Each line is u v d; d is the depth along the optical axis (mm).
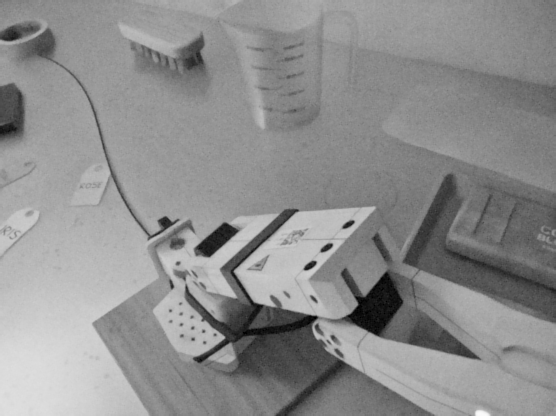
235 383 398
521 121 596
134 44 846
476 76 673
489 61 677
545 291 437
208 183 584
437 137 593
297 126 634
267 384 394
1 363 449
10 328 474
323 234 236
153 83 752
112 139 665
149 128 673
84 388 423
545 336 188
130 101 725
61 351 451
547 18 603
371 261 218
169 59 775
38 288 504
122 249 528
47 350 453
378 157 583
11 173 637
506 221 458
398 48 739
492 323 203
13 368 444
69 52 852
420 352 201
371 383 399
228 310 331
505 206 470
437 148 580
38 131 697
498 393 177
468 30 665
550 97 625
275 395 387
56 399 419
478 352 213
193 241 407
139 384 406
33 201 596
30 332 468
